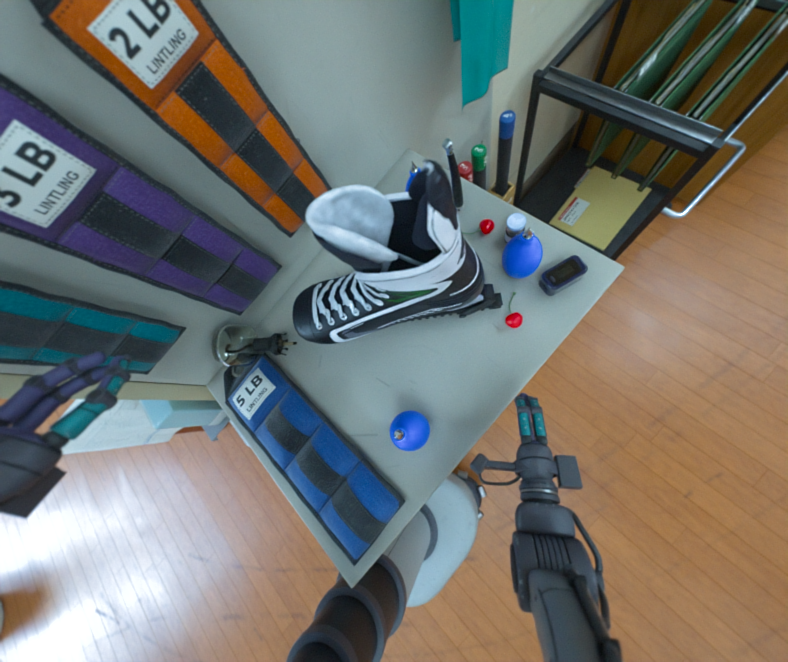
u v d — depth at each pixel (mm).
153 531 1473
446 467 443
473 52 462
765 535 900
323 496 463
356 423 496
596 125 1171
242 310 496
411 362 494
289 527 1295
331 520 444
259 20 318
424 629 1078
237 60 292
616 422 1065
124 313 371
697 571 922
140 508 1524
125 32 227
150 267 354
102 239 298
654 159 1123
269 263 478
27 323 302
